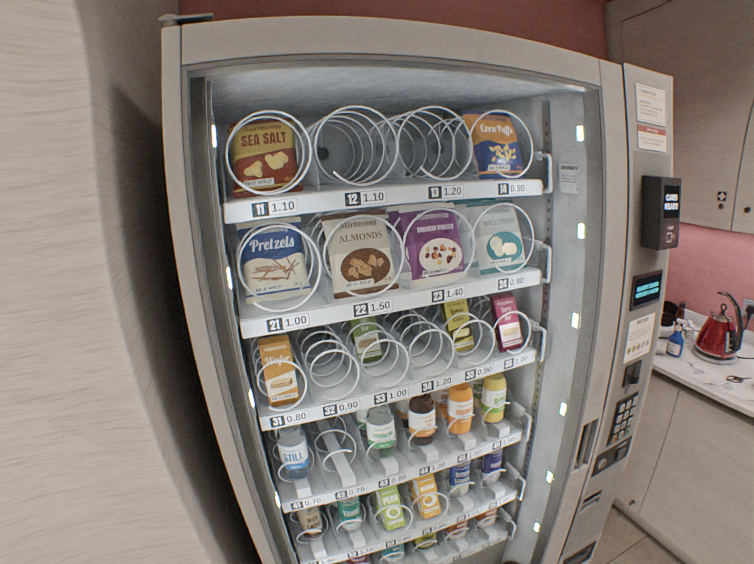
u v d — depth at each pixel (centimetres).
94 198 34.9
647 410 150.9
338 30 41.4
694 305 175.1
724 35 116.7
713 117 124.1
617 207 63.5
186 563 49.1
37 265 33.9
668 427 139.9
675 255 183.3
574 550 93.6
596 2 153.6
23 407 36.3
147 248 58.0
